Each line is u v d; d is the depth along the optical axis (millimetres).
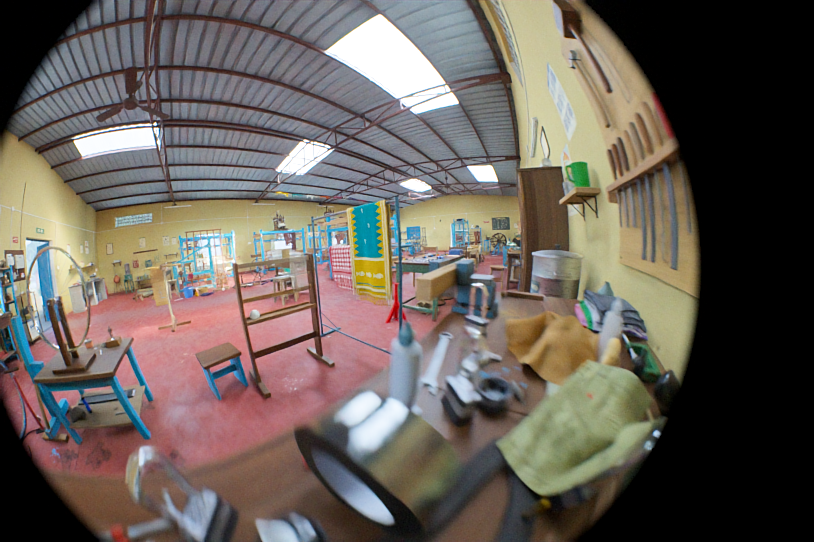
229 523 55
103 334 1712
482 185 8203
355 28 1248
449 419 184
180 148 3614
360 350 1866
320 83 2453
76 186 2103
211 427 856
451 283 523
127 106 796
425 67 1842
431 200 13375
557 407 92
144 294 4829
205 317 2922
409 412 97
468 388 187
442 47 1307
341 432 87
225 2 529
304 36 1371
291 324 2633
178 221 6549
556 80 280
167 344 1866
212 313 3136
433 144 4691
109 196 3696
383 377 297
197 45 1027
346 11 964
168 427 735
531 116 1140
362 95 2807
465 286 516
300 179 7639
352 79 2371
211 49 1211
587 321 228
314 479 127
